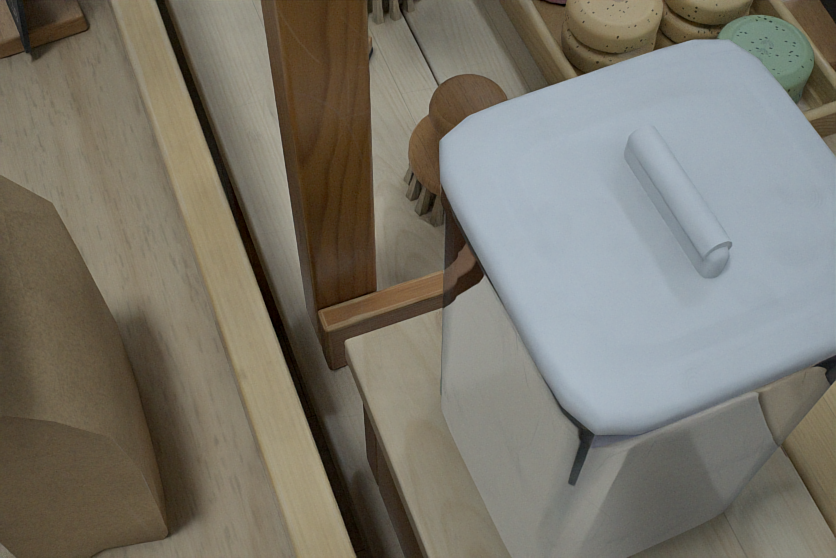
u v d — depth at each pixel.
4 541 0.437
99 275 0.561
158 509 0.464
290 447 0.421
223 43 0.769
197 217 0.472
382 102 0.746
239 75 0.755
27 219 0.419
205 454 0.515
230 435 0.519
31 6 0.632
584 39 0.723
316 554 0.401
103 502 0.443
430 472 0.486
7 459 0.389
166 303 0.554
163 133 0.494
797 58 0.700
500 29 0.780
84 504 0.440
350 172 0.516
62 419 0.376
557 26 0.771
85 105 0.614
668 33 0.759
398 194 0.709
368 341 0.517
